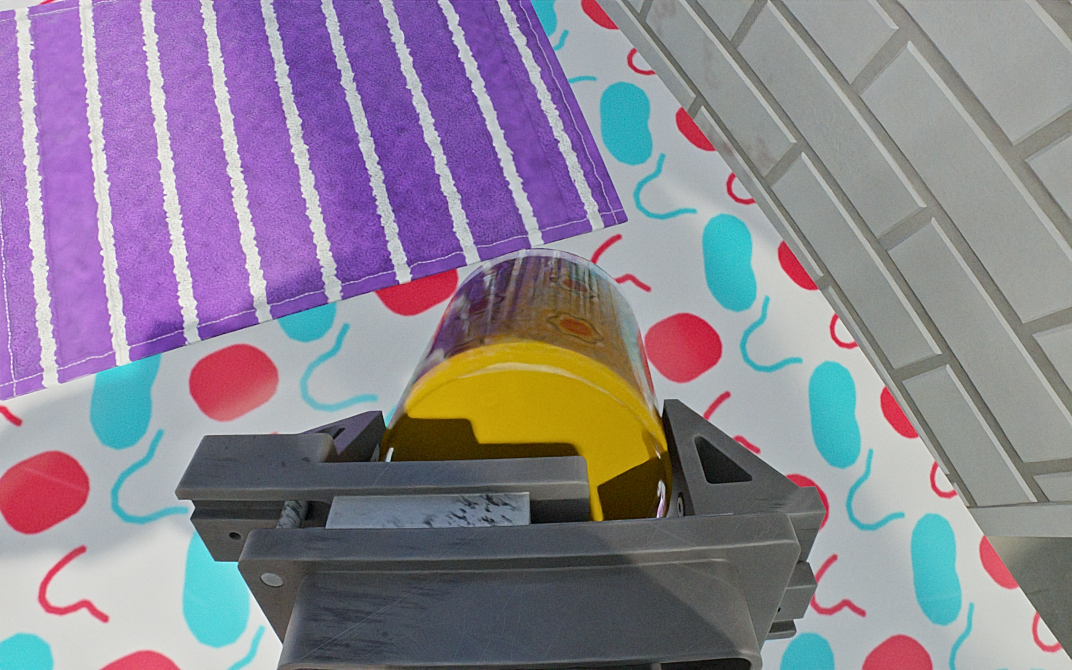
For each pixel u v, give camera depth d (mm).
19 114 401
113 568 334
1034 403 446
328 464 130
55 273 374
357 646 101
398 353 396
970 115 395
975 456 520
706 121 644
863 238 532
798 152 555
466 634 102
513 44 475
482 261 422
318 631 103
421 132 440
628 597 107
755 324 439
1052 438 444
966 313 468
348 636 102
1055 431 439
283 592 118
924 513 416
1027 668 393
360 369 390
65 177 393
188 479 127
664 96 486
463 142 443
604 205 444
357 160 427
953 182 427
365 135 434
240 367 379
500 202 433
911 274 500
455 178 433
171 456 358
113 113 412
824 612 386
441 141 441
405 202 423
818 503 146
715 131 639
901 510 414
